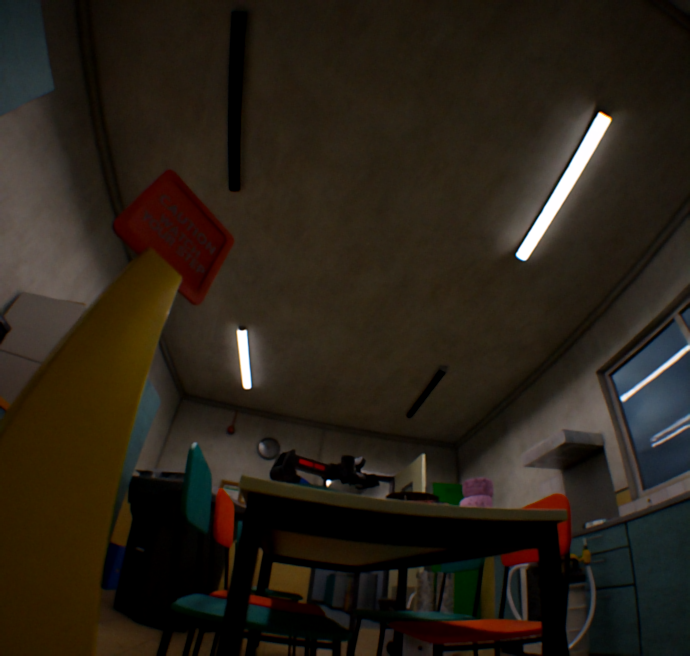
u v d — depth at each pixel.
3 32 0.719
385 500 0.667
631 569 1.331
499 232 2.402
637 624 1.137
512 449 3.833
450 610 2.328
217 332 3.702
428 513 0.663
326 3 1.378
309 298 3.160
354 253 2.717
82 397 0.397
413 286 2.920
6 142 1.216
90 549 0.328
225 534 1.254
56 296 1.993
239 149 2.060
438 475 5.021
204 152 2.122
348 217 2.465
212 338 3.799
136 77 1.683
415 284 2.900
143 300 0.543
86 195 2.050
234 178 2.207
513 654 1.975
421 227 2.463
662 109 1.449
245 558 0.565
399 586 1.472
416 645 1.971
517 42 1.407
